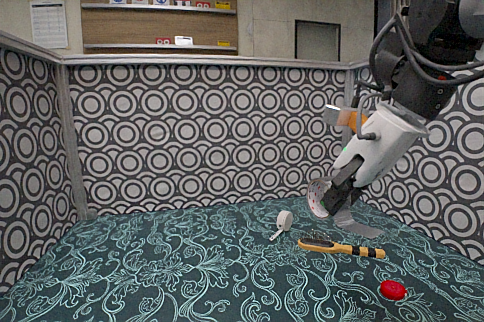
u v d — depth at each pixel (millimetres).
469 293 432
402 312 408
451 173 591
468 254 546
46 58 613
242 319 414
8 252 464
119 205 861
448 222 602
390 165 306
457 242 576
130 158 839
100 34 1350
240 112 906
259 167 970
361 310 422
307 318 412
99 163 815
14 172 510
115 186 844
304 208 913
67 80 730
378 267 546
